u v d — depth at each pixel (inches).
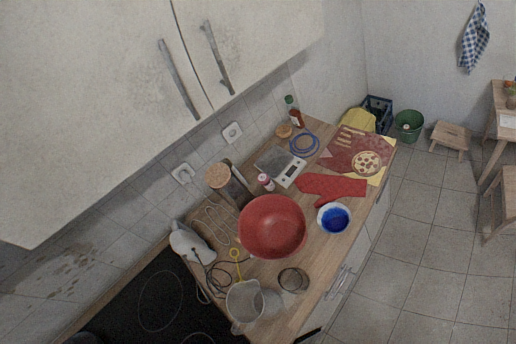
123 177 5.01
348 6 61.28
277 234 17.32
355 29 66.89
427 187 52.41
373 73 77.41
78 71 3.89
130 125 6.75
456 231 37.10
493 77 58.92
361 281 25.86
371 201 23.72
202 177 20.22
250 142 30.35
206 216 16.64
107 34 5.94
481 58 58.66
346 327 13.84
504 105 46.97
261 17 18.39
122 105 6.49
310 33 25.71
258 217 18.12
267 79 34.66
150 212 10.24
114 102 5.96
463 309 15.64
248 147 29.80
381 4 66.11
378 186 26.11
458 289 20.96
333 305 15.75
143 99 8.08
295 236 17.56
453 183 52.33
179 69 11.02
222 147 24.83
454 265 27.64
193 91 12.02
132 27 7.65
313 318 10.05
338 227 19.52
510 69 55.78
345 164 29.92
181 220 13.99
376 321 15.48
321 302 12.48
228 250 12.96
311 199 23.66
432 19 61.03
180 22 11.08
